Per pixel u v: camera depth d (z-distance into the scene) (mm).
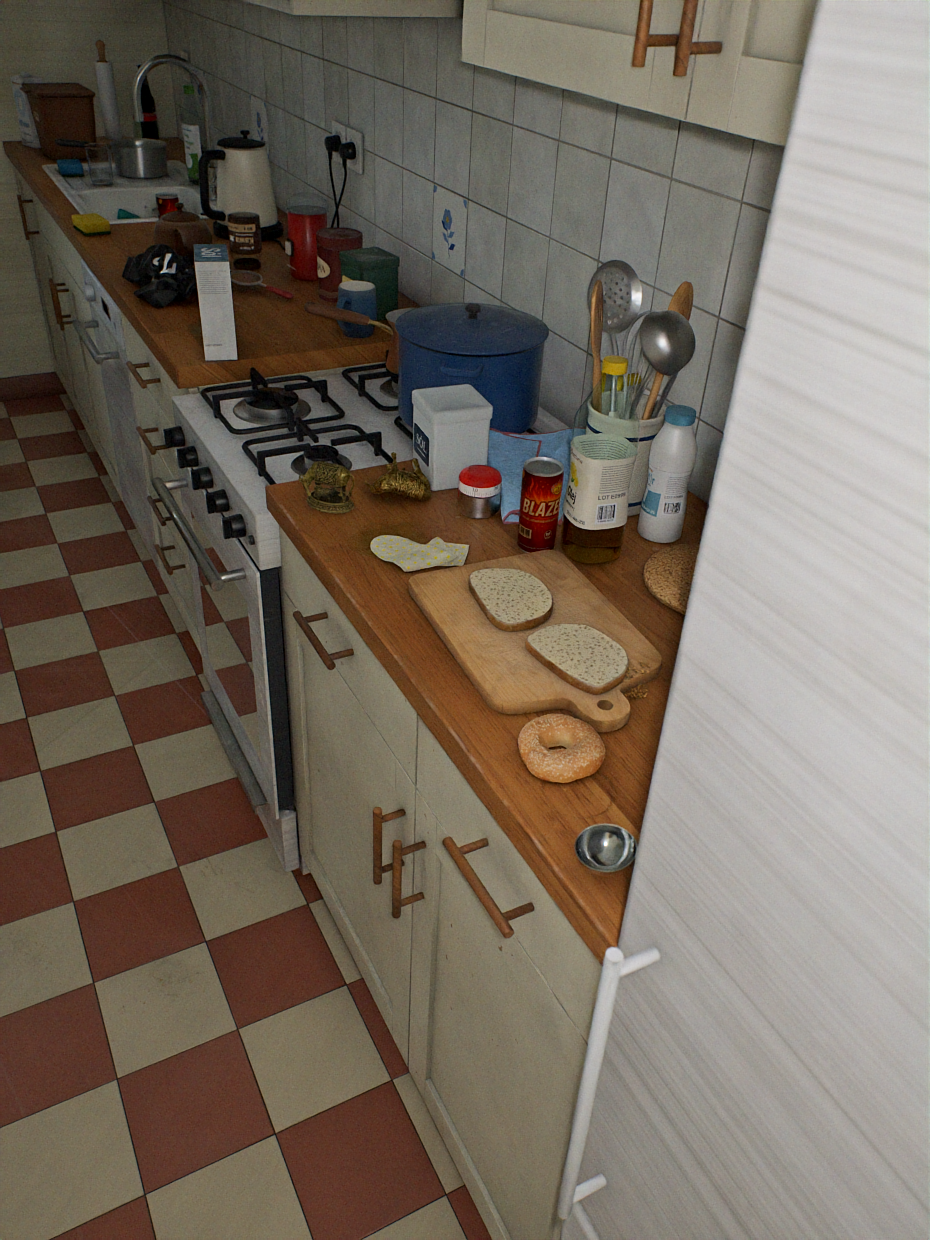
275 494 1475
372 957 1674
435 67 1945
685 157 1396
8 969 1838
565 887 897
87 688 2502
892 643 450
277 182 2881
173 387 2010
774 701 529
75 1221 1498
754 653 534
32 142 3402
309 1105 1651
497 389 1626
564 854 922
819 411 457
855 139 409
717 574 546
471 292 2019
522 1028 1140
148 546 2811
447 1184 1559
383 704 1293
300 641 1592
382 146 2226
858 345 430
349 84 2305
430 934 1338
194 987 1821
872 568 450
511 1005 1155
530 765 998
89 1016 1767
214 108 3242
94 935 1904
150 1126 1614
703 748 595
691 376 1486
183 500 1981
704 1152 705
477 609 1216
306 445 1638
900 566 436
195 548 1692
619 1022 775
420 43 1975
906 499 426
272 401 1819
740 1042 633
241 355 1934
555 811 967
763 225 1298
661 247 1481
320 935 1924
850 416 442
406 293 2289
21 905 1955
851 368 436
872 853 492
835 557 468
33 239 3595
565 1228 979
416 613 1235
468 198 1948
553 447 1646
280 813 1909
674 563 1342
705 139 1355
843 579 467
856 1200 568
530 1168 1222
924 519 420
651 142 1450
